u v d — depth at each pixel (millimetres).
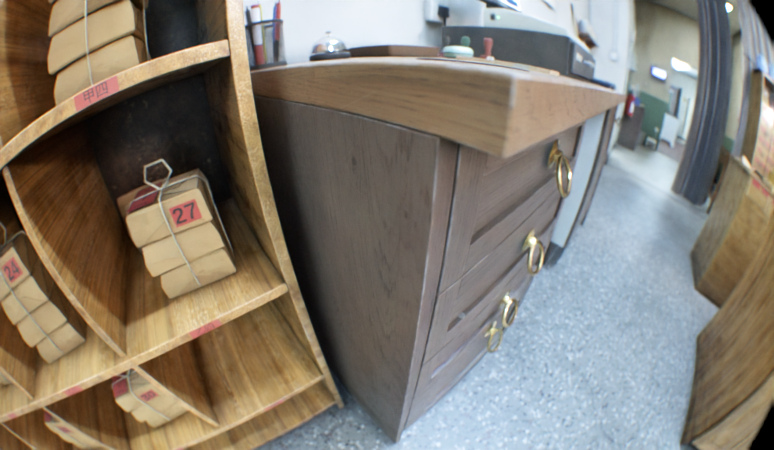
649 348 692
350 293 344
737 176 498
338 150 228
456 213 186
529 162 268
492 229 249
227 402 480
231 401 484
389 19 647
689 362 524
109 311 252
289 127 298
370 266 265
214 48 191
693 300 781
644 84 3010
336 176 249
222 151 476
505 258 360
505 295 445
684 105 4535
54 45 91
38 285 163
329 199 281
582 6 1556
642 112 2649
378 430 674
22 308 132
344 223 274
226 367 557
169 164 470
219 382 520
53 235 161
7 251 110
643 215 1540
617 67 1805
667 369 568
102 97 138
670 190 1949
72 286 177
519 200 290
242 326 666
